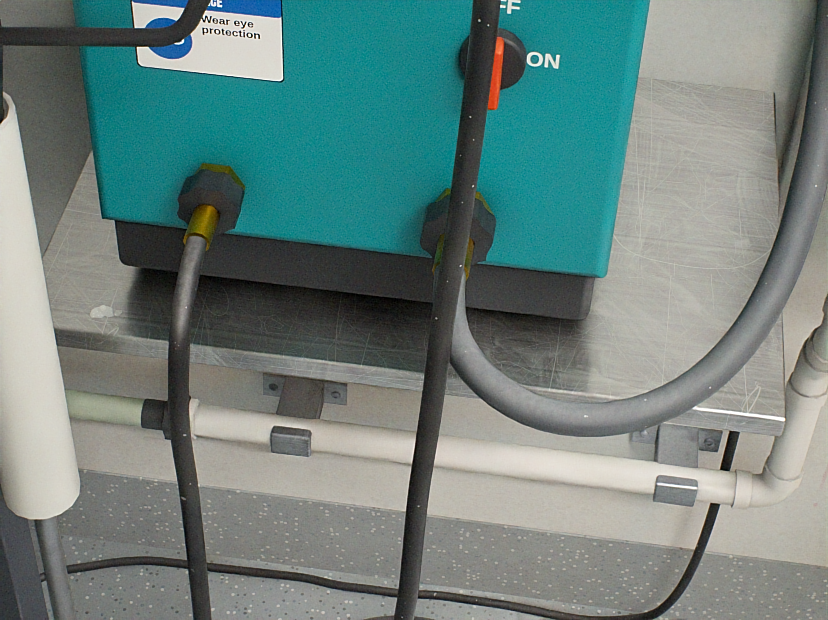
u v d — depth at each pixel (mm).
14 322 775
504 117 796
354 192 844
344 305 918
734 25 1053
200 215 822
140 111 826
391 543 1479
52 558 925
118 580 1506
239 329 901
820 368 1139
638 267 948
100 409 1314
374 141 818
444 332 737
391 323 908
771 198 998
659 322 916
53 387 821
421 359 889
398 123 808
